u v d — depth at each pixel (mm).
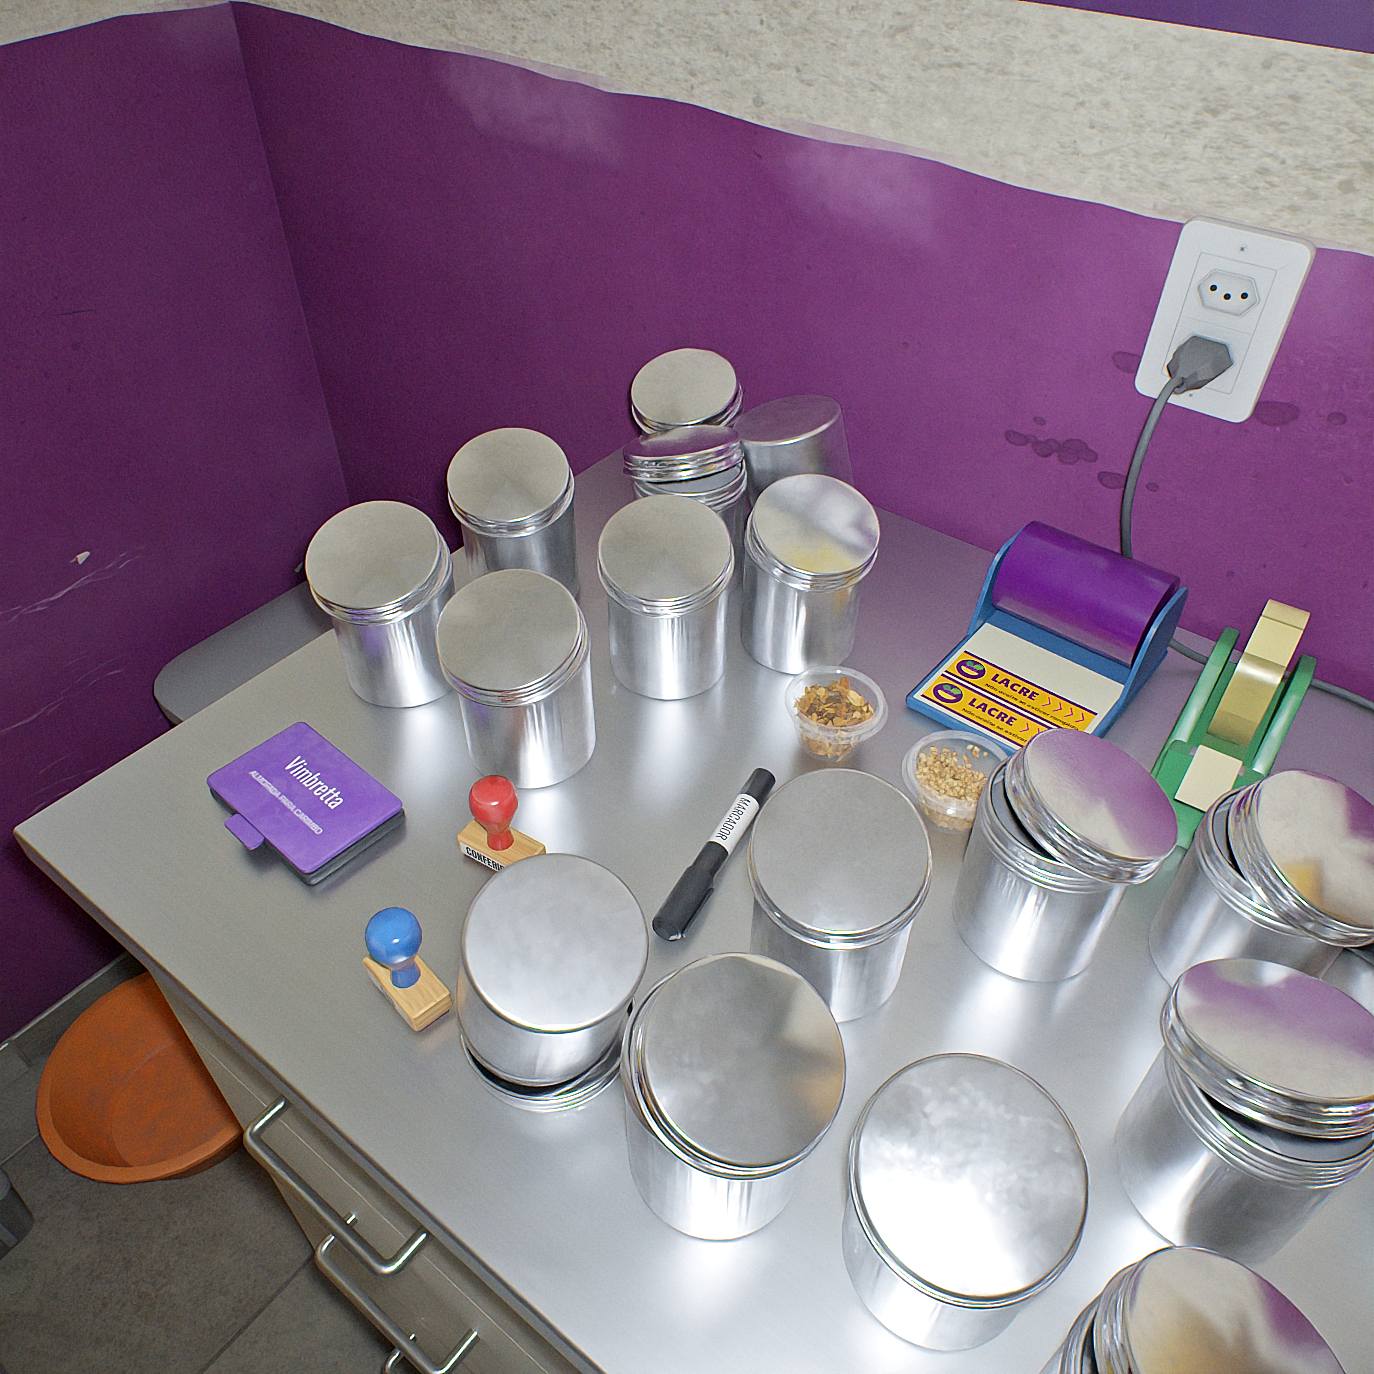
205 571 1373
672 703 747
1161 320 706
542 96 922
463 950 467
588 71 884
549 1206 501
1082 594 726
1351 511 705
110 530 1247
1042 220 726
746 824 655
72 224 1077
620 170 918
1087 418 782
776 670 771
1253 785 548
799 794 530
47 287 1083
